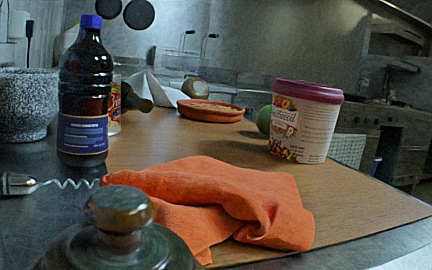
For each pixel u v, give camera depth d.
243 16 2.464
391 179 2.790
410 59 3.078
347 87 3.105
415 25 3.353
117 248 0.102
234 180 0.330
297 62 2.780
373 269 0.137
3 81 0.319
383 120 2.412
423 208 0.320
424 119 2.694
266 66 2.665
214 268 0.192
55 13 1.778
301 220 0.239
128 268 0.097
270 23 2.574
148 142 0.451
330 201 0.319
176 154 0.413
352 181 0.393
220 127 0.623
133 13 2.097
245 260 0.202
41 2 1.228
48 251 0.101
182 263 0.109
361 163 2.393
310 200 0.317
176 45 2.318
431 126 2.784
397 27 2.656
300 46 2.750
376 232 0.258
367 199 0.334
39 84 0.350
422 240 0.249
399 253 0.226
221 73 1.990
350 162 2.242
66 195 0.258
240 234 0.223
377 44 3.029
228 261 0.198
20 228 0.194
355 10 2.906
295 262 0.209
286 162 0.444
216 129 0.600
